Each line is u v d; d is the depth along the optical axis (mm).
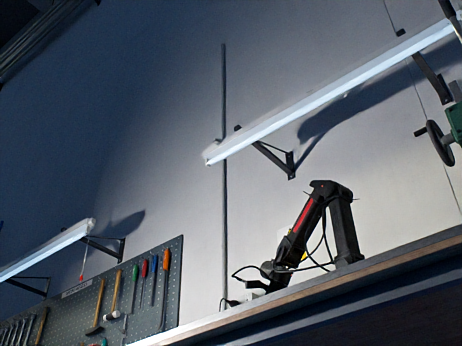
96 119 4578
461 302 1248
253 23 3593
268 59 3242
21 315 3659
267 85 3108
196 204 2980
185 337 1401
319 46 2961
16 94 6757
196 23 4206
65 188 4280
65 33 6670
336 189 1541
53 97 5683
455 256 1069
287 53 3138
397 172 2168
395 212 2077
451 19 1588
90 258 3457
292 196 2503
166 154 3482
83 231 2833
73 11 6958
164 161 3454
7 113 6585
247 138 2308
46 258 3877
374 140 2339
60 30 6909
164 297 2702
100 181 3925
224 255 2585
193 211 2966
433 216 1958
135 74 4507
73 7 6556
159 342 1459
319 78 2817
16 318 3685
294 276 2251
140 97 4204
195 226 2884
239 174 2858
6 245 4495
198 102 3548
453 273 1054
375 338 1422
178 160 3345
